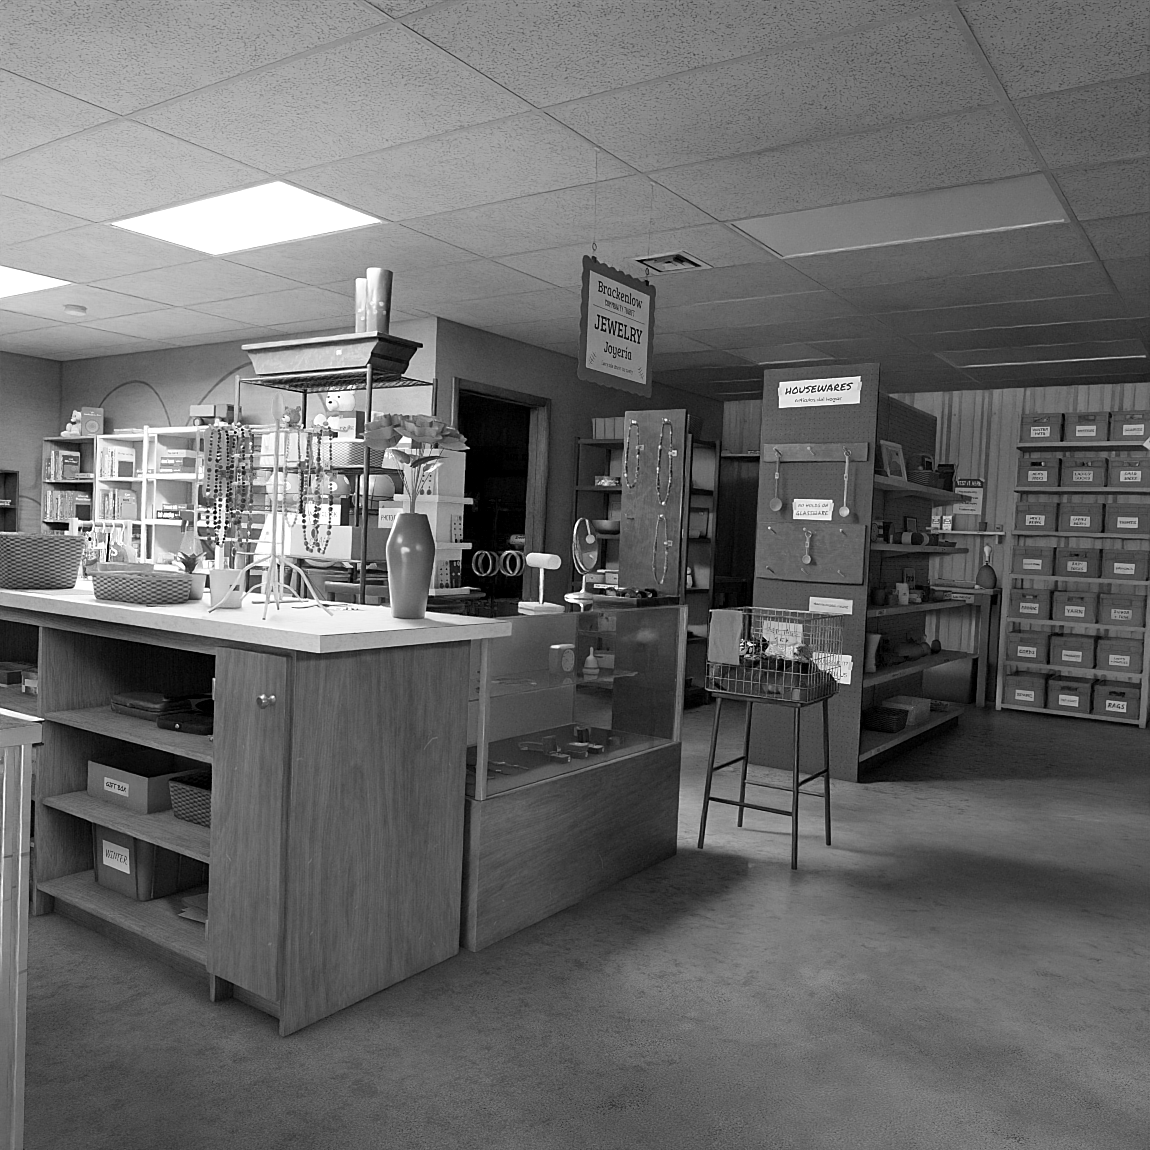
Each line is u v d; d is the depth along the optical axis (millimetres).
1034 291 4927
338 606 2890
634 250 4519
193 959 2443
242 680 2291
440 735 2620
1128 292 4871
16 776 1637
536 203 3934
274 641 2210
